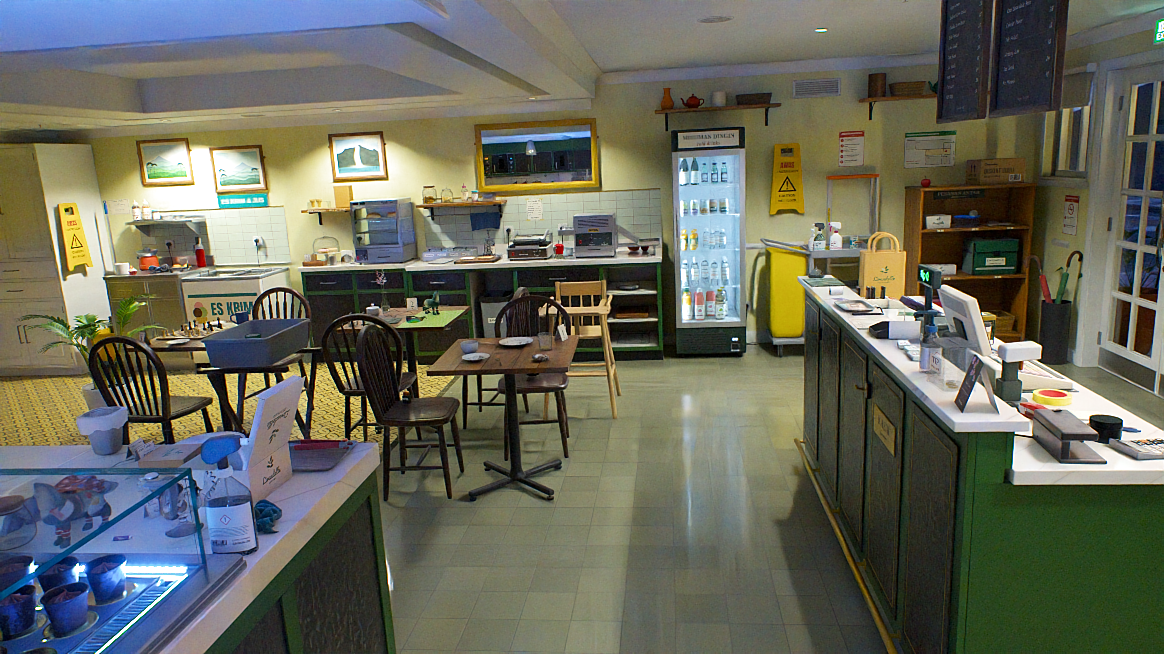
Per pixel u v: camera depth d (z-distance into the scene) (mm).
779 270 6536
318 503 1980
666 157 6981
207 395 6412
